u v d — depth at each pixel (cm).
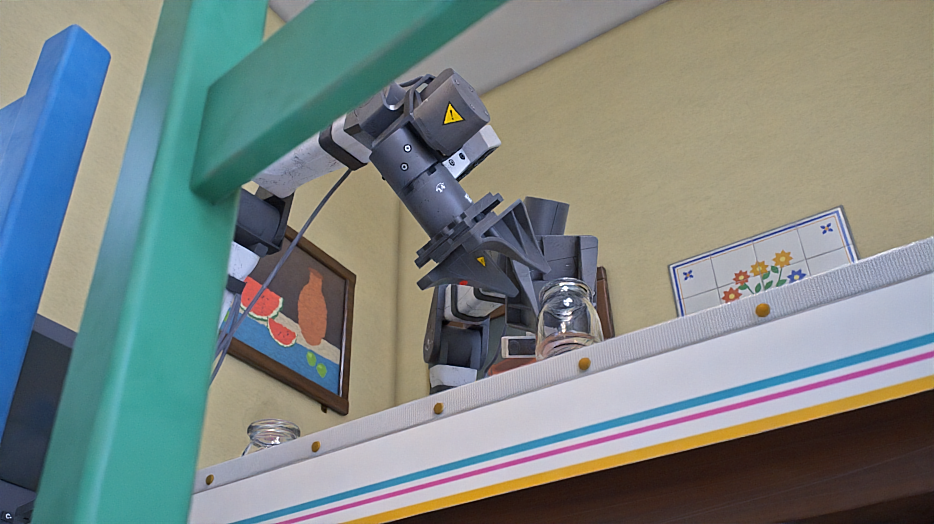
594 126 271.0
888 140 212.0
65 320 175.0
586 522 58.8
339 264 260.0
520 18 282.9
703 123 247.0
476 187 289.2
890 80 219.2
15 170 50.9
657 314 226.3
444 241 82.5
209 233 29.5
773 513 52.1
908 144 208.4
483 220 81.4
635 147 257.3
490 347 251.7
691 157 243.8
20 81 184.7
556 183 268.9
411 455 63.7
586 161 266.0
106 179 196.4
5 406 44.7
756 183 227.8
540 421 58.7
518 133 289.7
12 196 49.5
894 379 47.0
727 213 228.6
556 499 60.9
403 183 84.2
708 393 52.8
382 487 63.9
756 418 50.4
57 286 176.0
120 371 25.0
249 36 35.3
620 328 230.8
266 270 231.9
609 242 246.3
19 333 46.7
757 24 252.6
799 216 216.3
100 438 23.7
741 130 238.4
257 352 216.7
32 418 120.0
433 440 63.2
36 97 54.5
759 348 52.2
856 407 47.5
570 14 281.9
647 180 248.9
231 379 209.1
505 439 59.6
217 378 205.3
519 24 284.9
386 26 24.9
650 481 57.5
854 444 51.3
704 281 222.2
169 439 25.3
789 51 241.6
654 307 227.8
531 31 287.3
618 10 280.9
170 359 26.3
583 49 290.5
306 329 238.3
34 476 117.4
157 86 32.4
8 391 45.1
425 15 23.7
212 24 33.8
